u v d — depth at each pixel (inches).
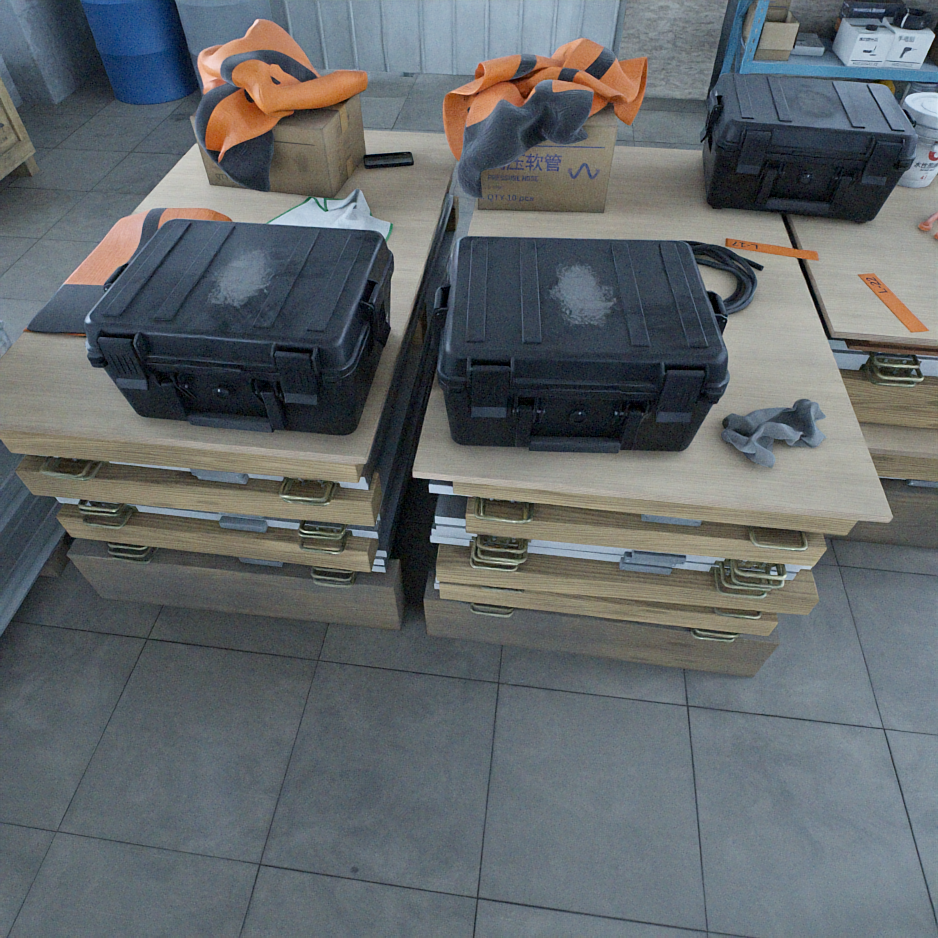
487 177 71.20
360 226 70.86
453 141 71.34
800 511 46.61
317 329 43.91
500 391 43.30
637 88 70.01
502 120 63.41
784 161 67.58
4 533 69.62
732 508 49.79
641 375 43.04
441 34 176.10
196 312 45.47
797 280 64.83
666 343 43.09
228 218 70.30
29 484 60.58
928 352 60.58
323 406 47.62
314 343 43.43
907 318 60.67
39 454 57.38
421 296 74.69
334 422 48.99
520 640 71.01
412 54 180.68
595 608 62.23
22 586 74.02
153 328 44.44
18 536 73.29
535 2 167.87
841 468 48.78
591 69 68.48
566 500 51.80
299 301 46.25
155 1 159.61
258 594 71.05
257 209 74.36
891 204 74.80
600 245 50.97
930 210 73.91
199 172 80.47
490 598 63.42
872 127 65.44
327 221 72.32
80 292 63.53
